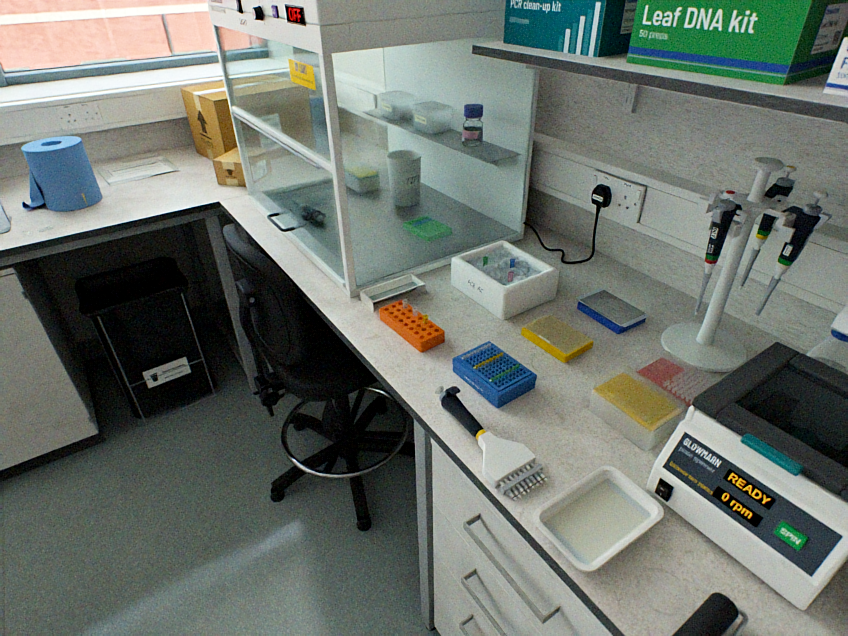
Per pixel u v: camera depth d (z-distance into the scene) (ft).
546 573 2.671
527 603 2.697
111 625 5.030
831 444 2.656
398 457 6.646
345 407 6.012
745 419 2.280
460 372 3.346
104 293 6.931
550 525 2.474
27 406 6.005
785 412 2.555
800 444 2.160
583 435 2.957
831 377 2.491
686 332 3.646
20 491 6.332
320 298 4.202
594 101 4.280
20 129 6.467
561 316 3.927
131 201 5.988
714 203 3.162
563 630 2.718
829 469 2.054
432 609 4.682
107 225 5.453
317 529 5.831
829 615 2.136
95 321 6.858
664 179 3.836
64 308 7.813
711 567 2.312
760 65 2.283
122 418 7.312
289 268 4.619
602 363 3.470
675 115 3.756
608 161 4.188
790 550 2.099
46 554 5.649
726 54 2.376
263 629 4.972
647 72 2.541
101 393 7.745
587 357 3.524
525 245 4.892
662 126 3.865
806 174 3.198
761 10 2.212
